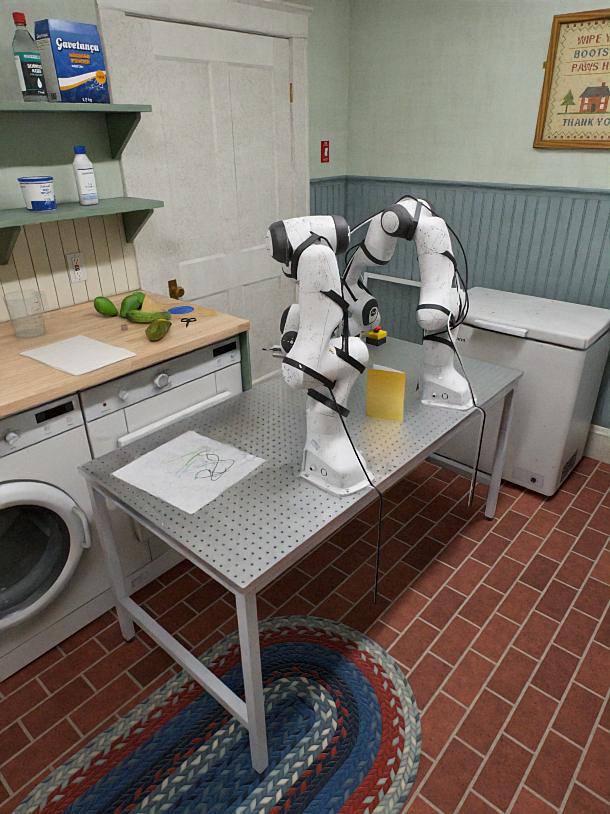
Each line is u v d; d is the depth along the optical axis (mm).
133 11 2129
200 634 1974
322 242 1382
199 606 2089
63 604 1890
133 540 2047
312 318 1361
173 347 1856
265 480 1545
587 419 2717
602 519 2521
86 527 1760
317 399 1471
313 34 2874
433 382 1921
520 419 2567
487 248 2969
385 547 2370
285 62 2791
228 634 1973
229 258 2887
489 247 2960
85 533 1770
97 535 1914
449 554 2327
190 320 2094
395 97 3020
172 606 2093
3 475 1596
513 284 2945
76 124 2113
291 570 2253
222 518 1397
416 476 2846
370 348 2452
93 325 2067
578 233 2648
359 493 1487
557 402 2420
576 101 2464
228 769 1549
